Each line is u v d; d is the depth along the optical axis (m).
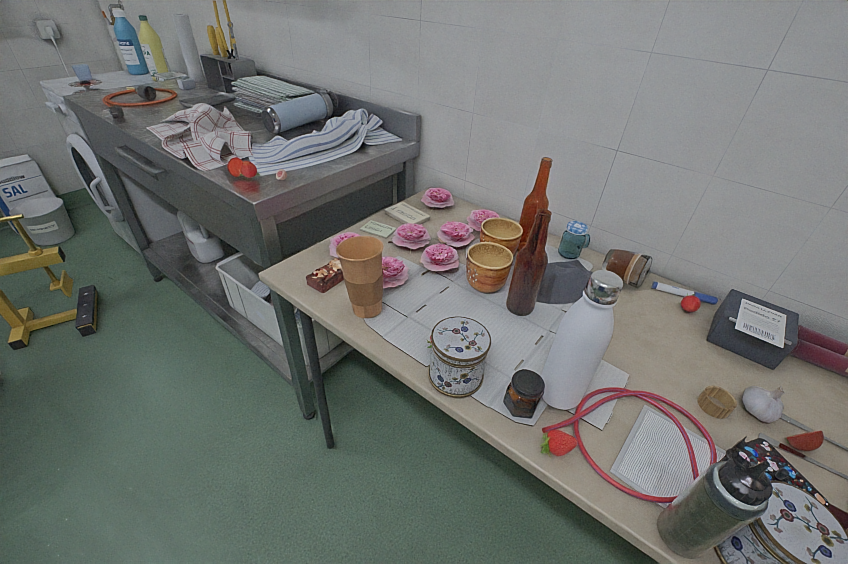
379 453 1.381
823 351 0.751
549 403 0.652
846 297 0.770
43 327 1.766
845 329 0.795
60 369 1.592
